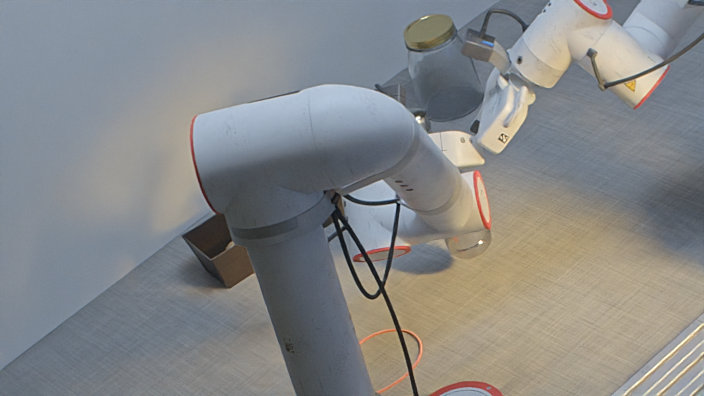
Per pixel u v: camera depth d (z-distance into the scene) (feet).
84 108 9.494
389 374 8.819
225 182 6.630
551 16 8.158
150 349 9.495
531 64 8.266
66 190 9.605
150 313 9.734
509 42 10.801
